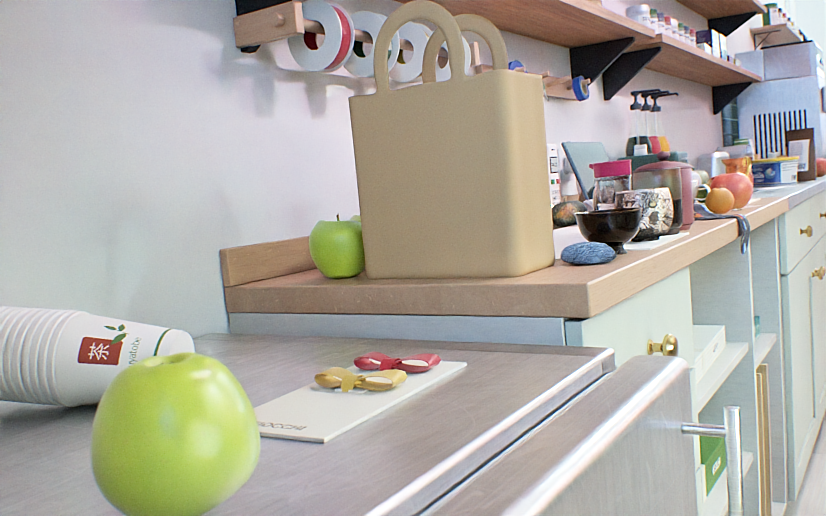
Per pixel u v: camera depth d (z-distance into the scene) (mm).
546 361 647
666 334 917
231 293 999
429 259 883
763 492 1824
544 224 887
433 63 968
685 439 620
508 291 781
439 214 868
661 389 573
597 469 452
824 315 2792
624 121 2434
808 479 2354
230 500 408
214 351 831
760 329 1957
